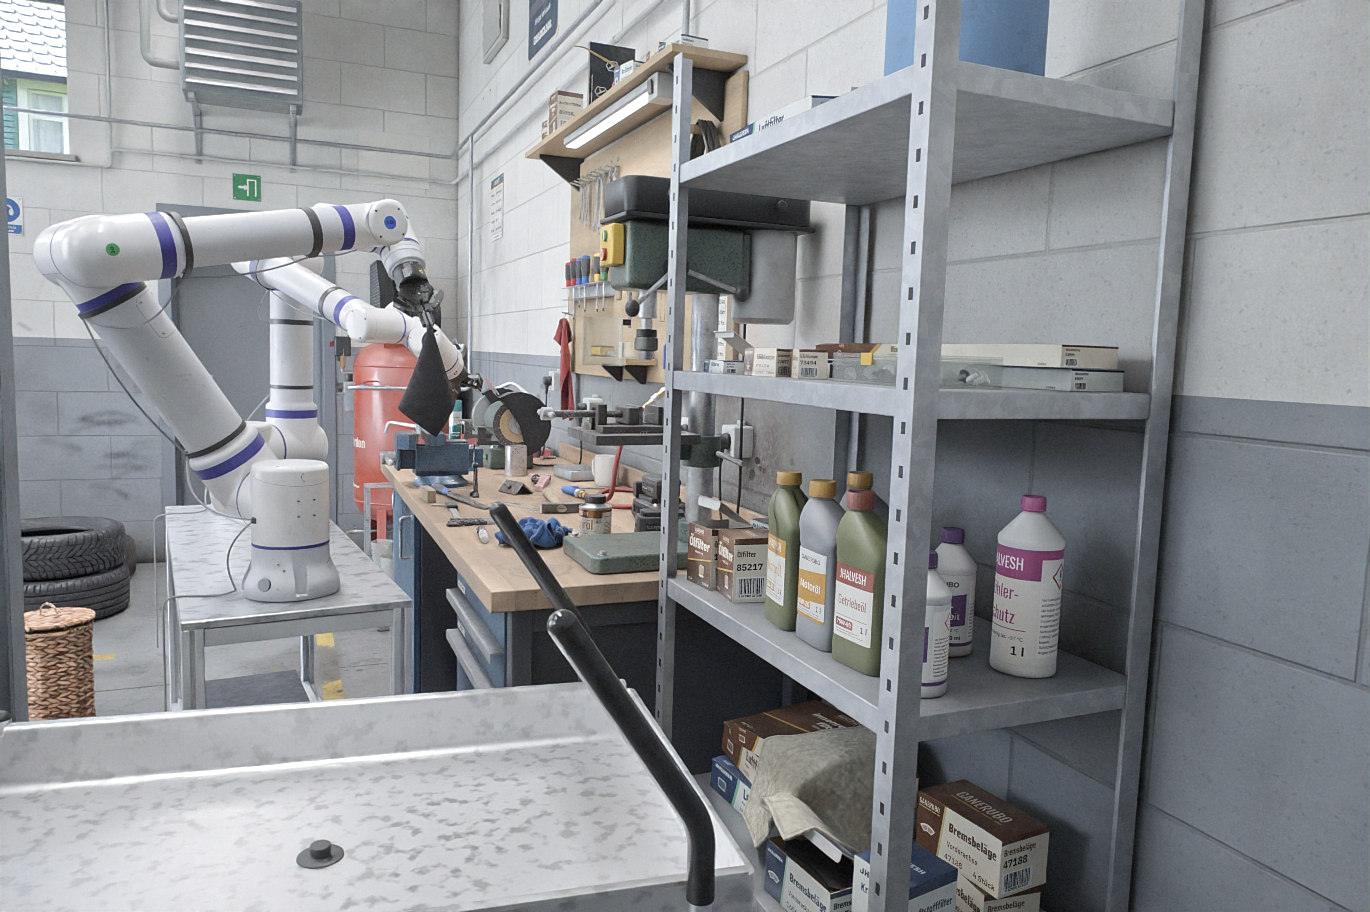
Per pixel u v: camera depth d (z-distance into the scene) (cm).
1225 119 115.1
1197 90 118.5
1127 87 128.3
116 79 523.7
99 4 516.8
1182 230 118.4
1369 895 100.9
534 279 425.9
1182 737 121.6
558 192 387.9
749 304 197.3
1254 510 112.3
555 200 392.2
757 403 228.7
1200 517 118.9
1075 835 138.3
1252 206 112.0
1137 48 126.7
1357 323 101.3
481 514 244.1
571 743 153.7
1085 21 134.8
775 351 145.9
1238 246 113.7
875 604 122.5
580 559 189.7
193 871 113.5
